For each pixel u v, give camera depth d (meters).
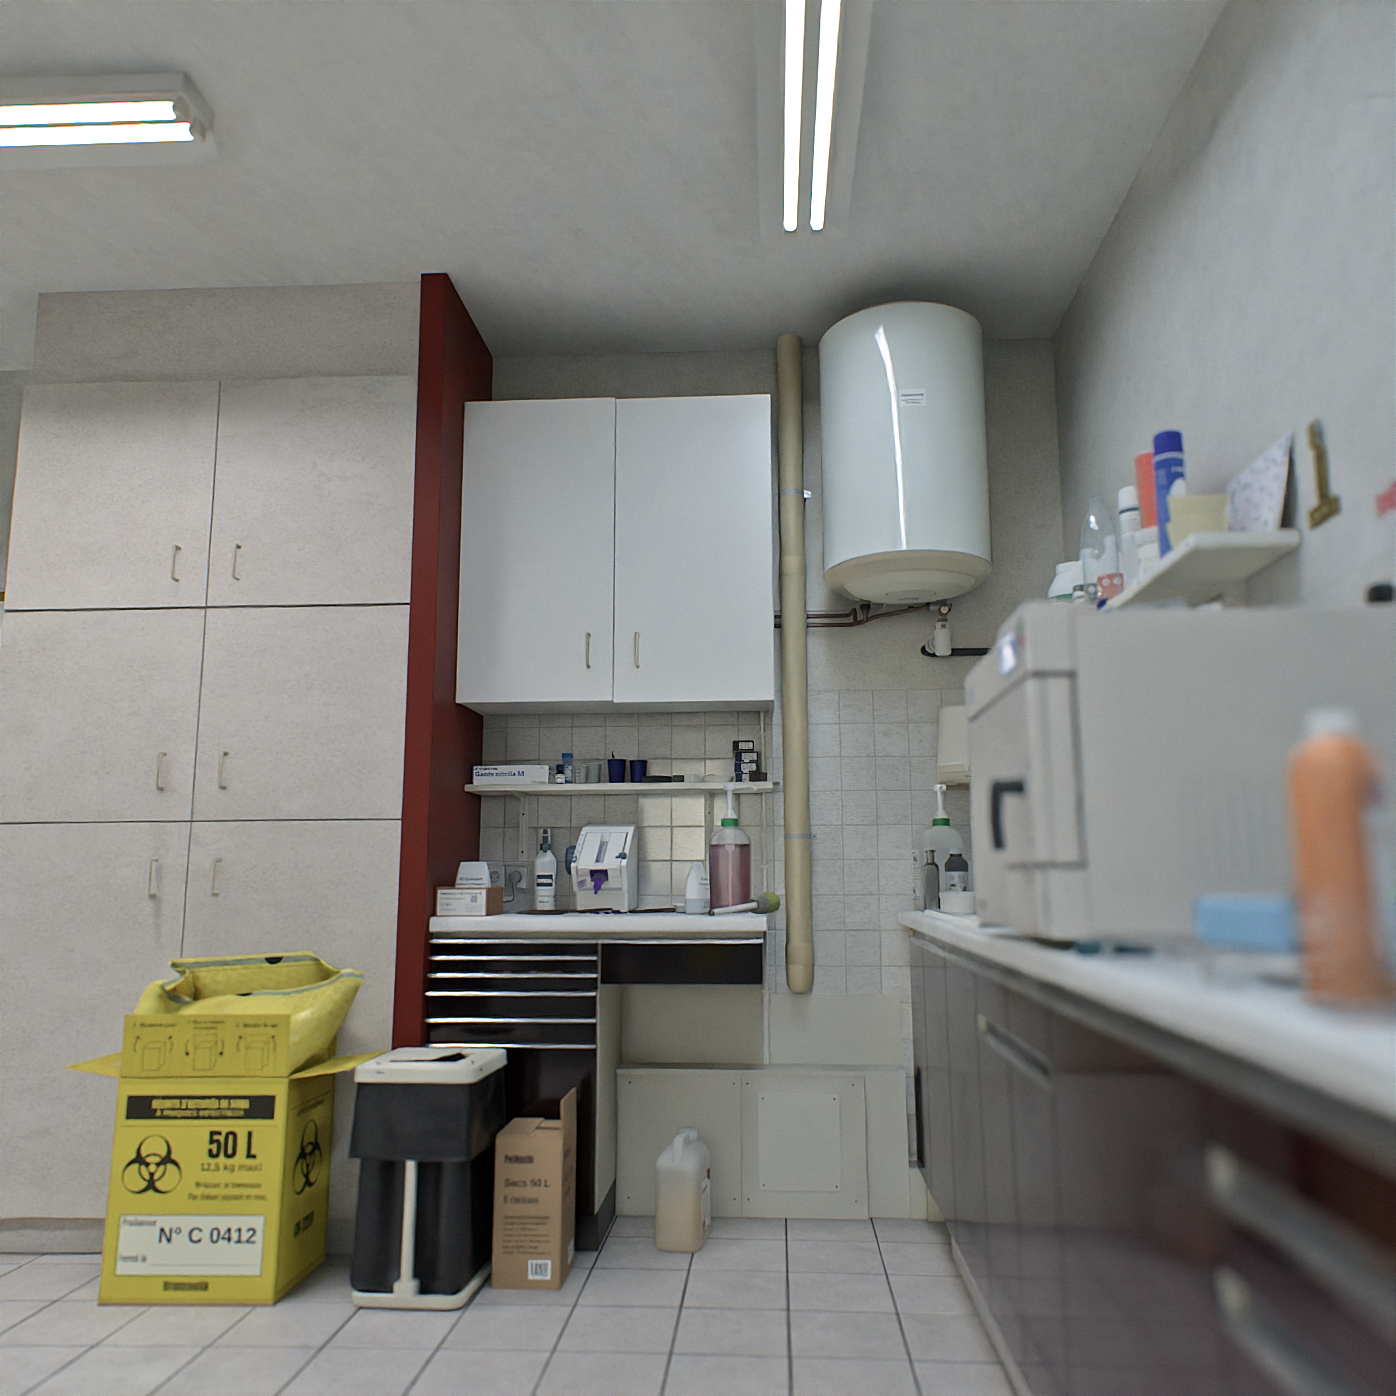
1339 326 1.854
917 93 2.556
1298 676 1.546
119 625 3.198
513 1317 2.502
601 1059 3.031
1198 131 2.450
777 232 3.090
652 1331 2.420
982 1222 2.193
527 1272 2.671
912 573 3.135
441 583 3.178
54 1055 3.017
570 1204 2.807
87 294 3.403
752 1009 3.409
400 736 3.091
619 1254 2.909
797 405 3.626
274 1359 2.304
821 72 2.379
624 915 3.083
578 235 3.102
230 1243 2.608
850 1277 2.740
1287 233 2.036
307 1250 2.764
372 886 3.030
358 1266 2.573
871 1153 3.238
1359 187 1.794
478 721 3.553
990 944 1.950
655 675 3.263
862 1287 2.674
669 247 3.161
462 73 2.489
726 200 2.945
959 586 3.199
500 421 3.422
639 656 3.276
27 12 2.334
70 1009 3.034
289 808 3.080
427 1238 2.603
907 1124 3.333
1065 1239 1.557
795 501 3.569
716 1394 2.129
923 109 2.608
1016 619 1.635
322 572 3.182
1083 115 2.635
